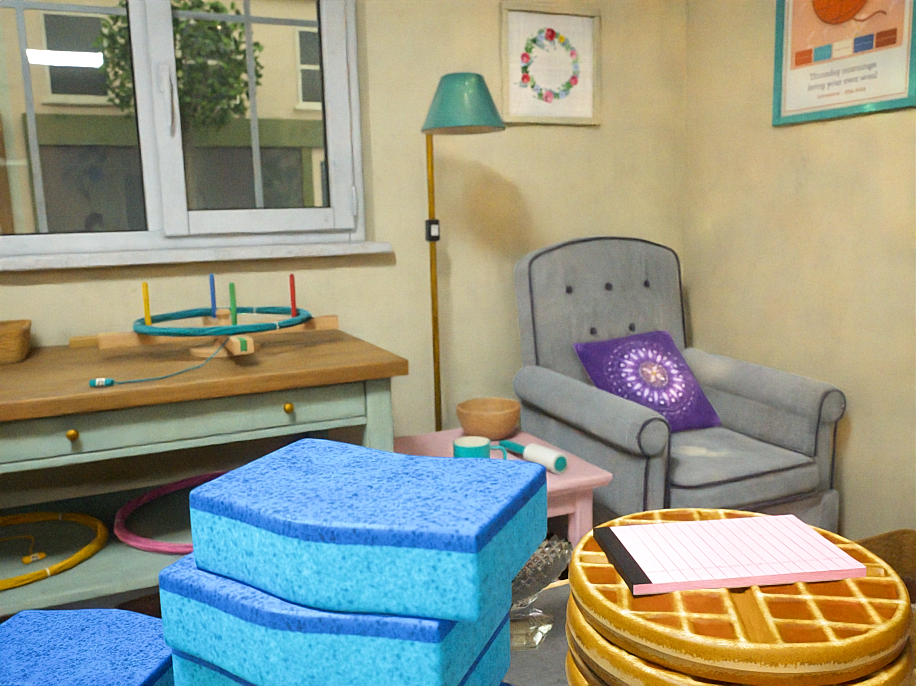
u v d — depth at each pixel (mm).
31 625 382
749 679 357
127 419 1458
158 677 344
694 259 2661
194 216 2113
